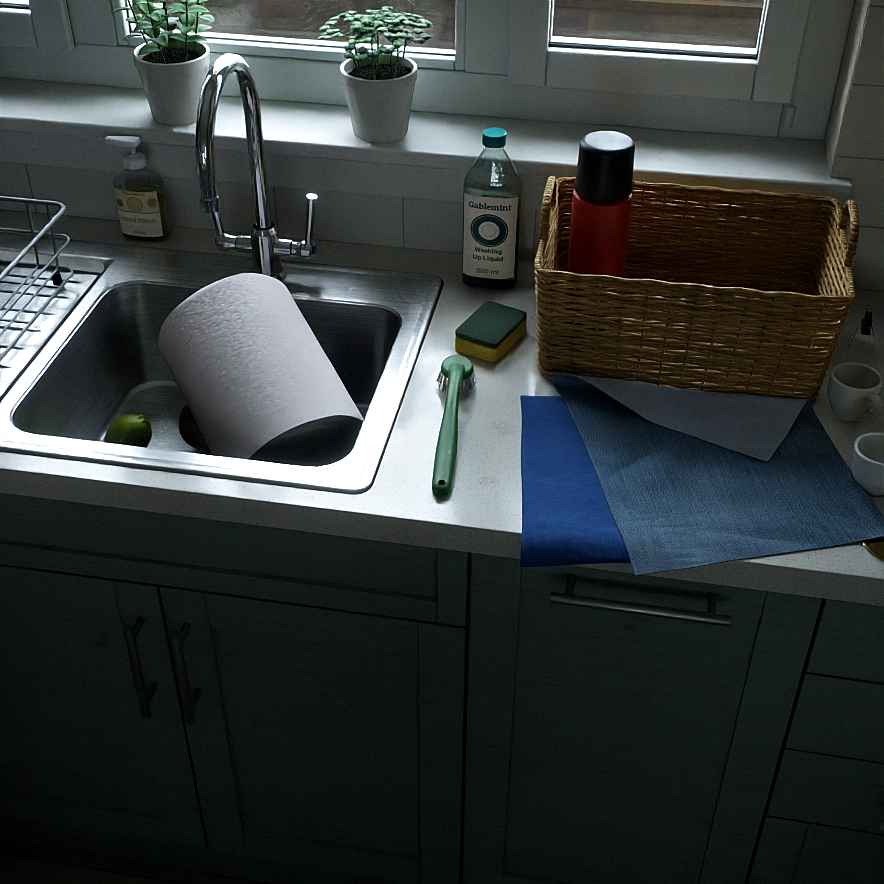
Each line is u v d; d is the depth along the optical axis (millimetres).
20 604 1632
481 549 1377
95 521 1507
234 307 1573
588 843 1722
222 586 1525
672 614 1352
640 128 1801
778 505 1384
